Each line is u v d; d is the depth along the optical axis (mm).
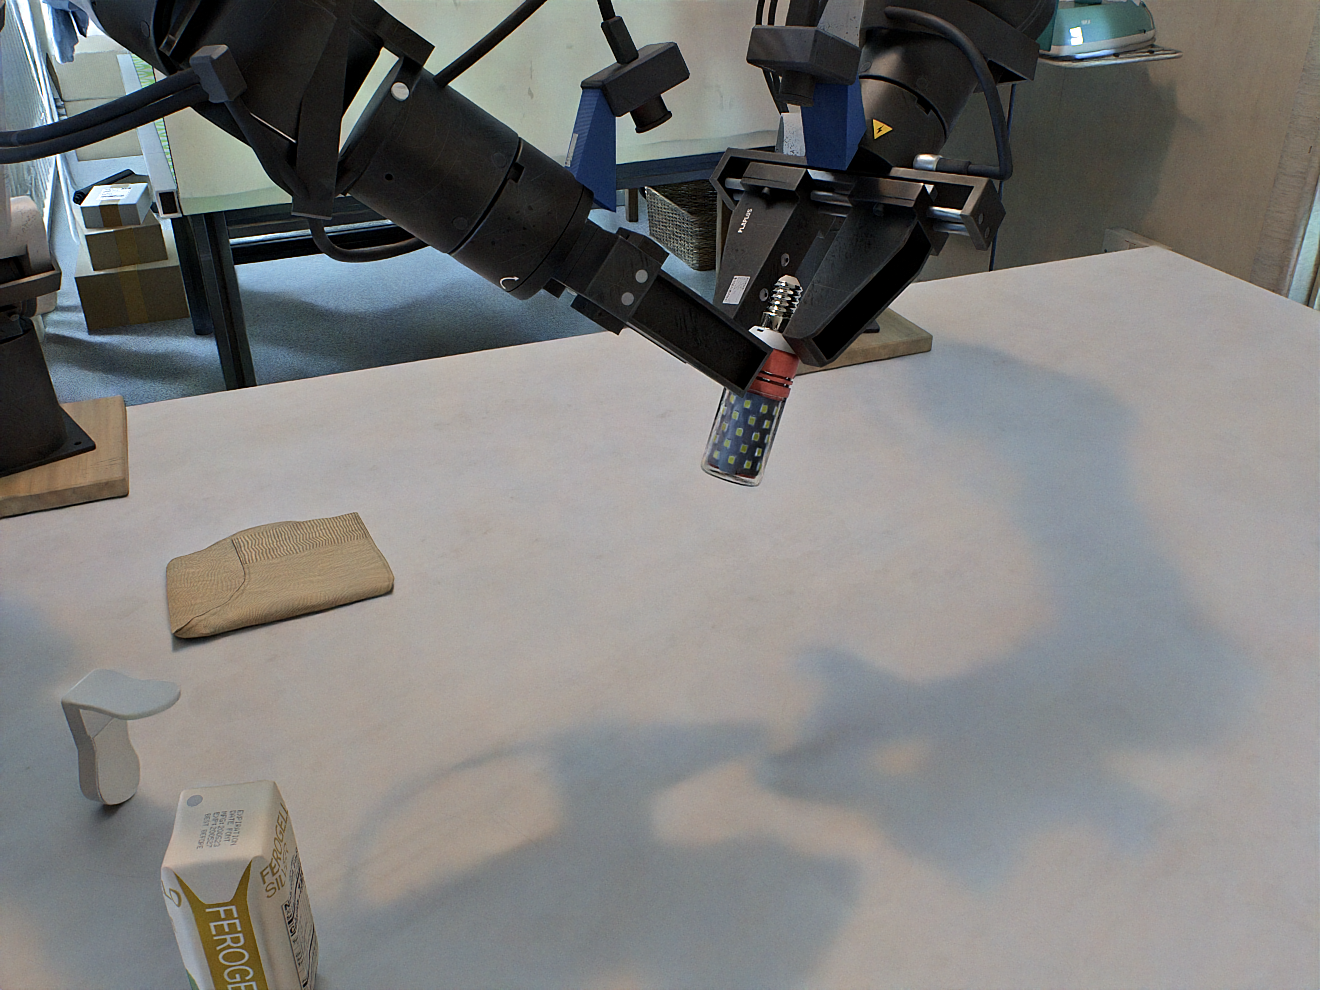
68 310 3292
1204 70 2063
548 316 3244
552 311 3276
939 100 554
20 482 802
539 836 544
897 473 842
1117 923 501
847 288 526
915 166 550
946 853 535
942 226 535
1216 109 2056
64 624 688
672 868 528
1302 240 1948
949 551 753
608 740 601
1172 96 2139
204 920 406
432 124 450
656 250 452
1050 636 675
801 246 576
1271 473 841
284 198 1800
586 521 786
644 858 533
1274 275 1997
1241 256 2067
